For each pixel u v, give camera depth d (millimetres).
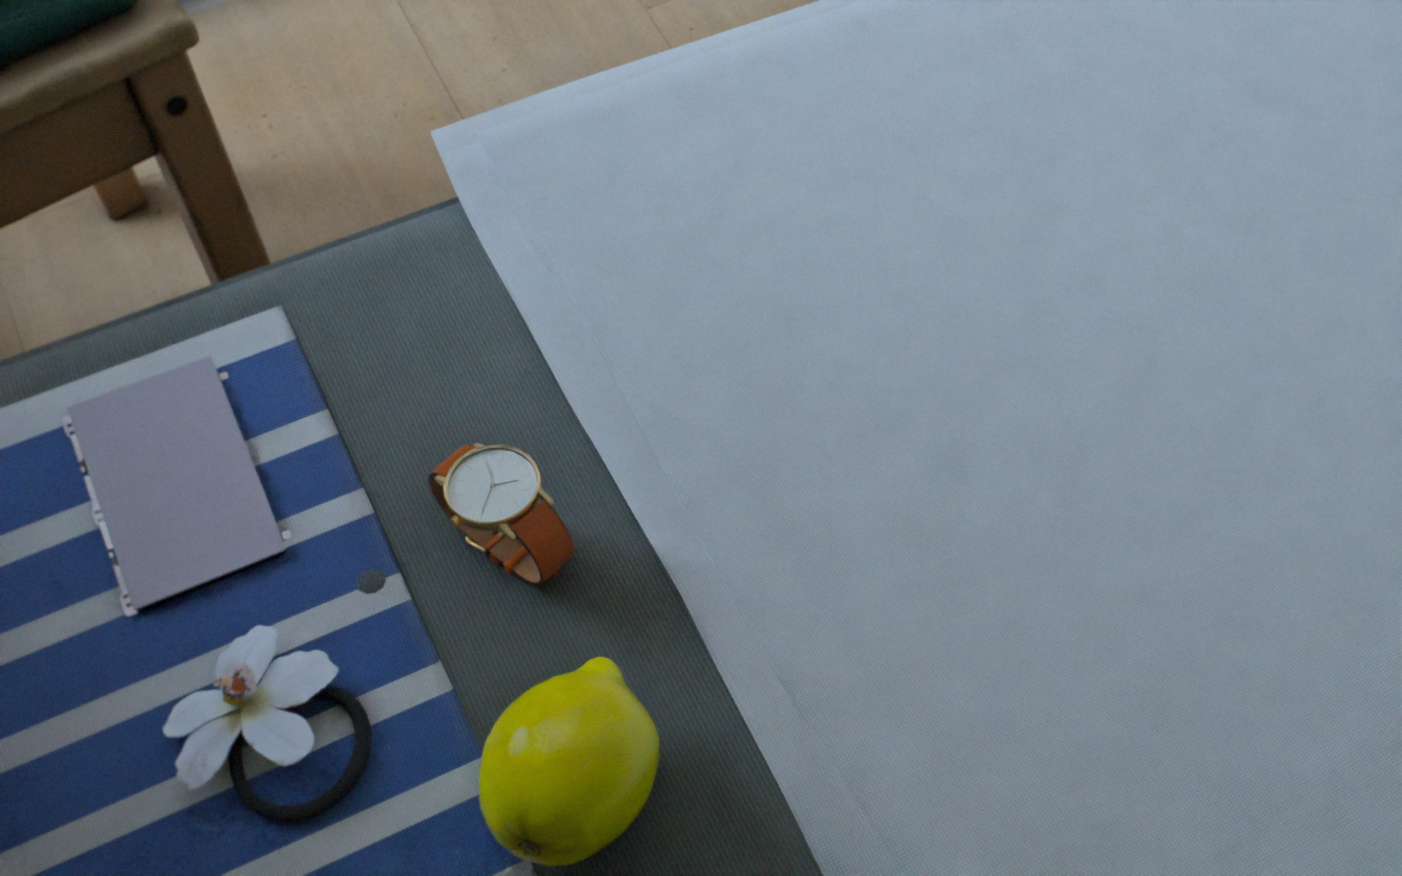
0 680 772
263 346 877
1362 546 822
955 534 820
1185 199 941
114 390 853
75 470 833
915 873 728
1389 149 965
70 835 734
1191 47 1006
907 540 817
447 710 768
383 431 852
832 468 839
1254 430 858
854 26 1008
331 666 767
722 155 950
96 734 759
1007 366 876
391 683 775
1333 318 898
